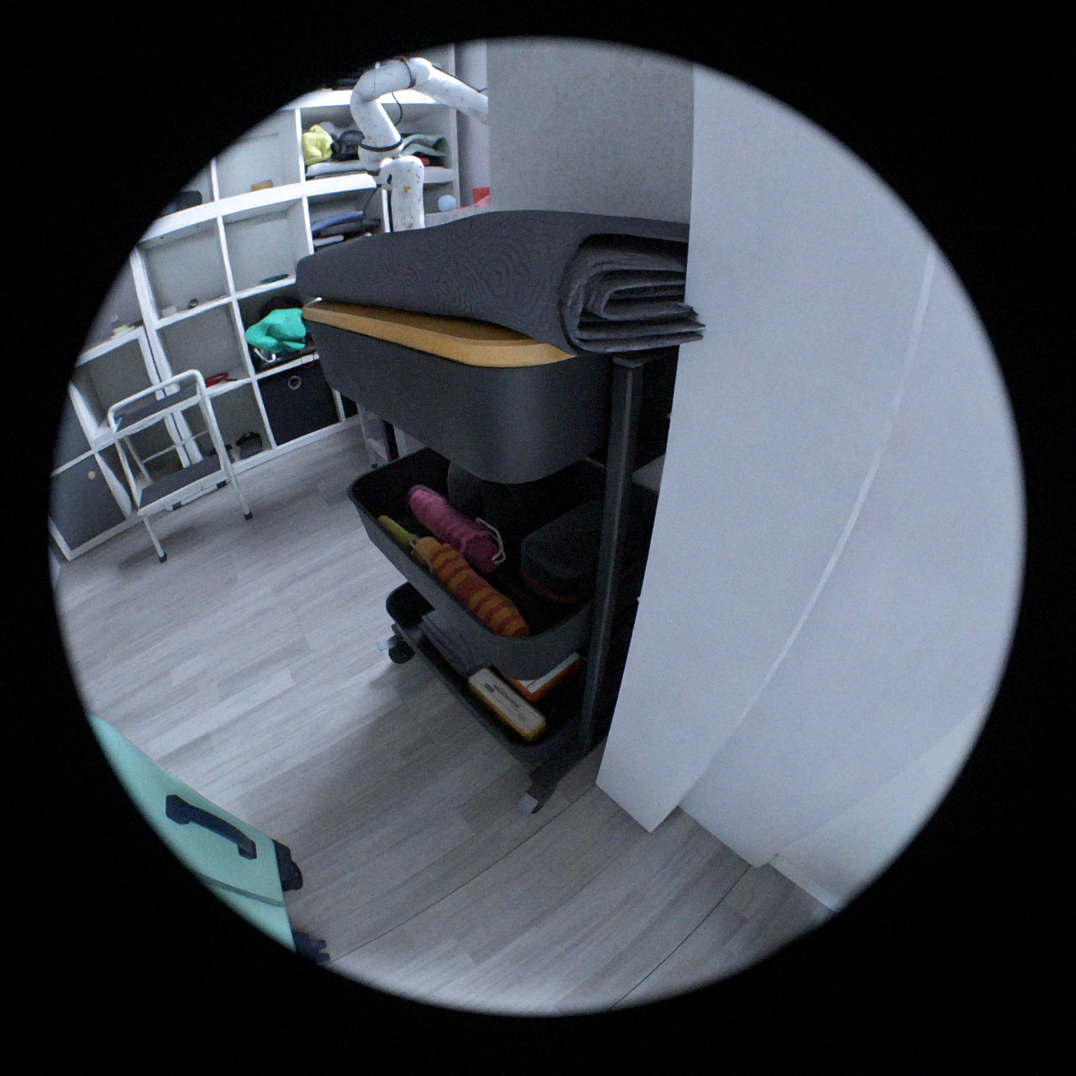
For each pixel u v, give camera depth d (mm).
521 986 443
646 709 493
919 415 218
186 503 1498
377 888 566
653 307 237
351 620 1055
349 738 802
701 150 188
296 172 1242
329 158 1293
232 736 771
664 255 245
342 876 575
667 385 397
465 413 303
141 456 1566
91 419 1168
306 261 436
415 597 886
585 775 750
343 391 491
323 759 758
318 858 595
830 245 166
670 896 555
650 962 465
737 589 319
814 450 228
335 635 1015
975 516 205
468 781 743
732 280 220
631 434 333
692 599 362
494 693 719
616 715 558
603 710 739
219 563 1220
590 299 210
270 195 1190
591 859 621
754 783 499
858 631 315
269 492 1541
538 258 195
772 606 297
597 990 433
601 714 733
